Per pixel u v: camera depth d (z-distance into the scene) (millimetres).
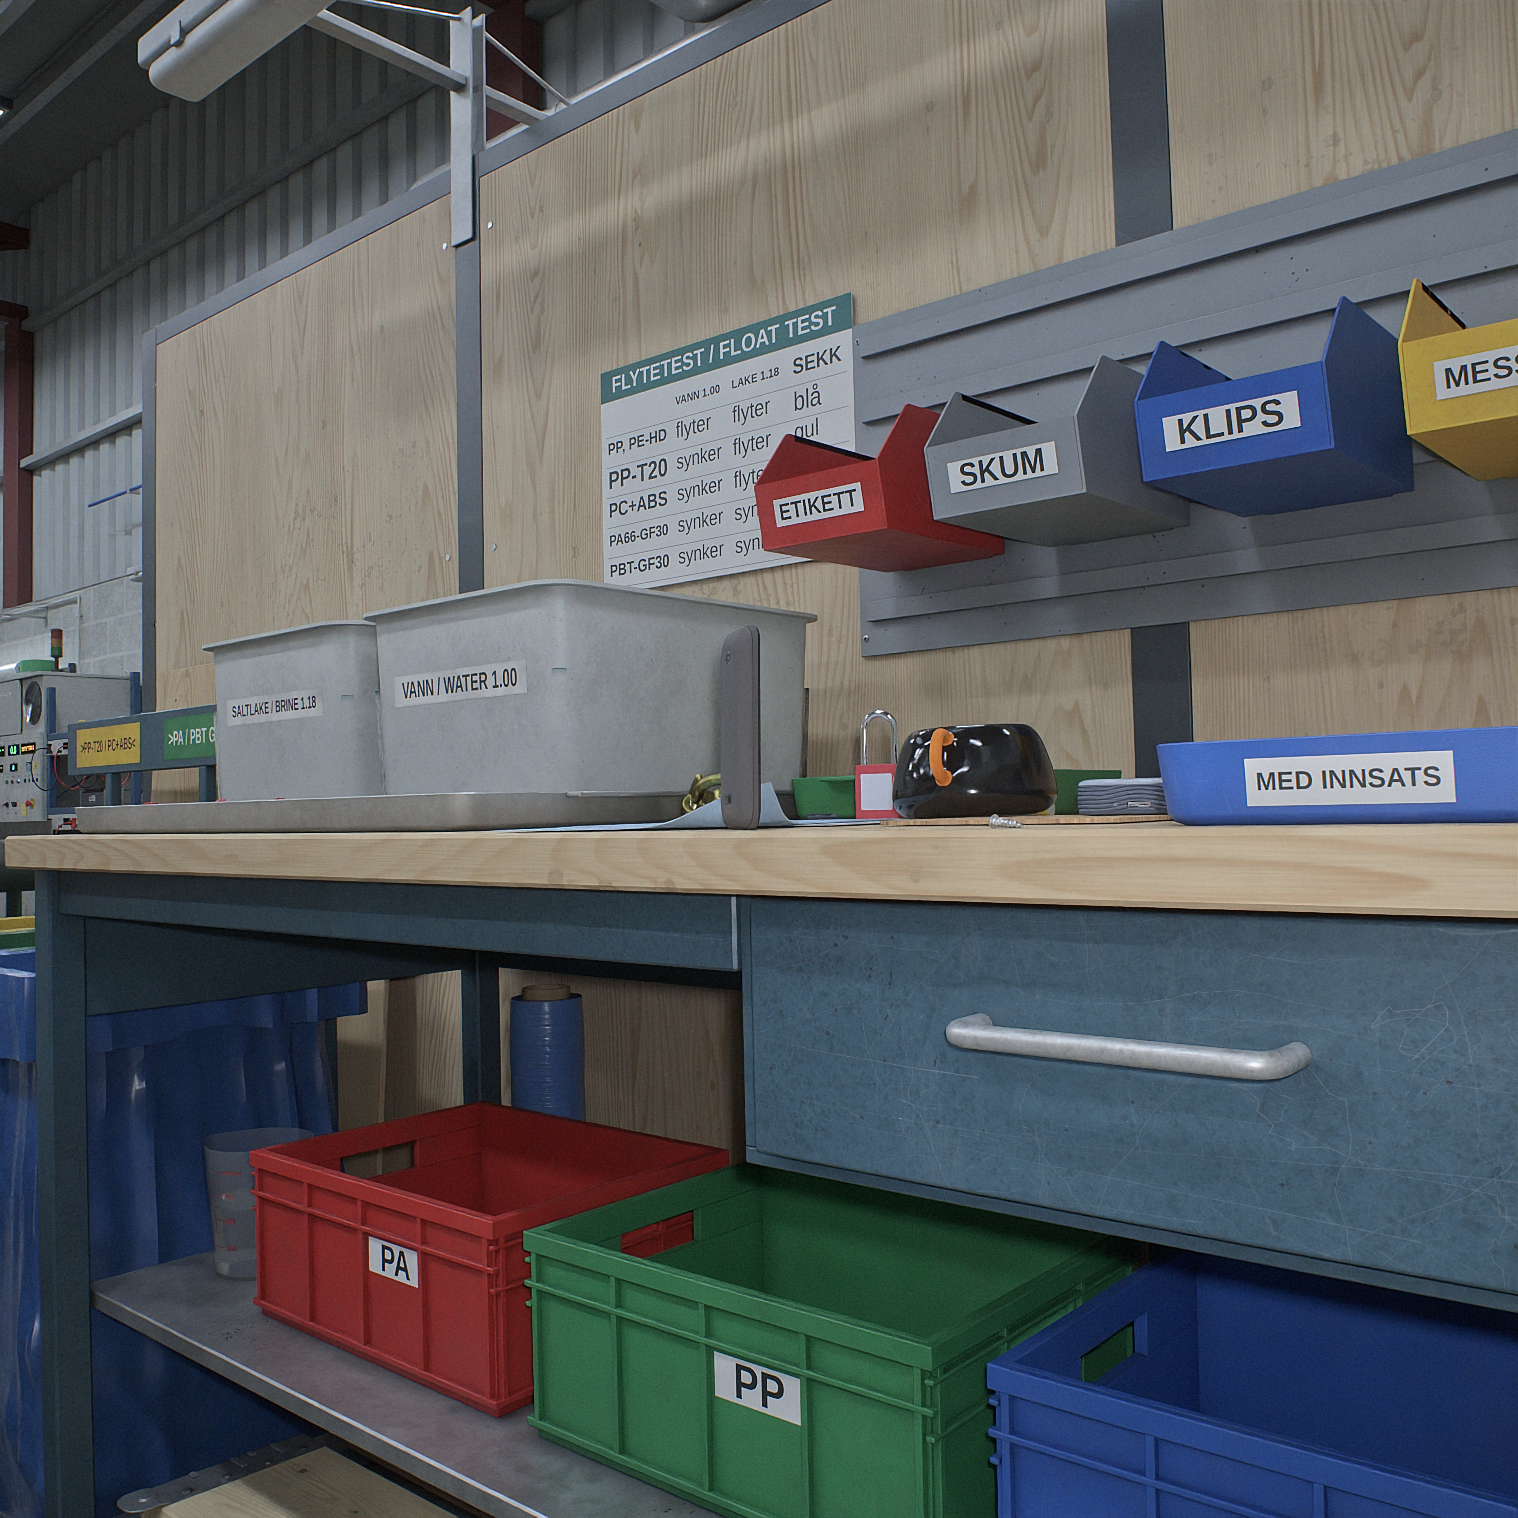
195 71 1823
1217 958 615
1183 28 1301
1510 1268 534
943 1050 709
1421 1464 929
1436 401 938
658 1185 1289
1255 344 1247
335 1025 1971
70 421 9644
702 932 836
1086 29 1369
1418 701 1157
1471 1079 545
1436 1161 553
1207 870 588
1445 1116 551
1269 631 1242
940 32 1484
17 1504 1566
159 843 1217
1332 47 1209
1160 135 1314
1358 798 597
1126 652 1334
